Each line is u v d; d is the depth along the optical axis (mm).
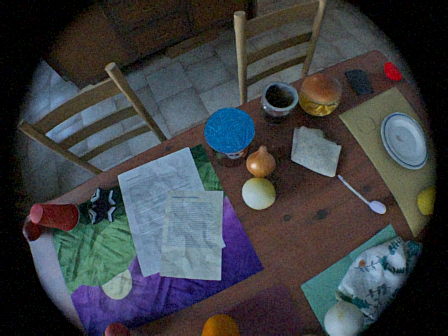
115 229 470
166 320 401
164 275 430
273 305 394
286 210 455
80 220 482
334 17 1671
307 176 476
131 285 428
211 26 1472
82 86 1390
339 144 494
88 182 515
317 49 1541
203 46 1632
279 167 488
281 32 1628
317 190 464
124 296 421
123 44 1273
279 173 483
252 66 1522
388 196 444
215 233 449
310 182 471
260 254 431
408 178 449
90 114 1509
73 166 1377
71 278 438
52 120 514
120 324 376
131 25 1180
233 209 464
